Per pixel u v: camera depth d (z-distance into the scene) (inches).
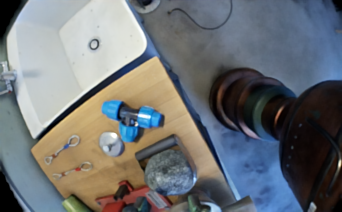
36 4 12.48
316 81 42.94
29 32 14.84
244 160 50.71
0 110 10.12
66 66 23.17
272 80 26.57
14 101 13.46
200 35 42.54
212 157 12.02
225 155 50.49
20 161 11.14
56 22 20.37
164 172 9.15
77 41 23.48
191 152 11.96
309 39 39.74
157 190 8.64
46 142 12.81
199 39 42.82
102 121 11.76
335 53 39.26
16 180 8.86
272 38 41.20
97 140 12.19
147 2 38.77
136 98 11.21
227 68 44.26
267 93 22.63
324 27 37.42
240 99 27.75
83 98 14.84
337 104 6.71
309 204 6.56
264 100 22.85
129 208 4.95
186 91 46.35
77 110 11.68
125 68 13.81
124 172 12.77
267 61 43.00
